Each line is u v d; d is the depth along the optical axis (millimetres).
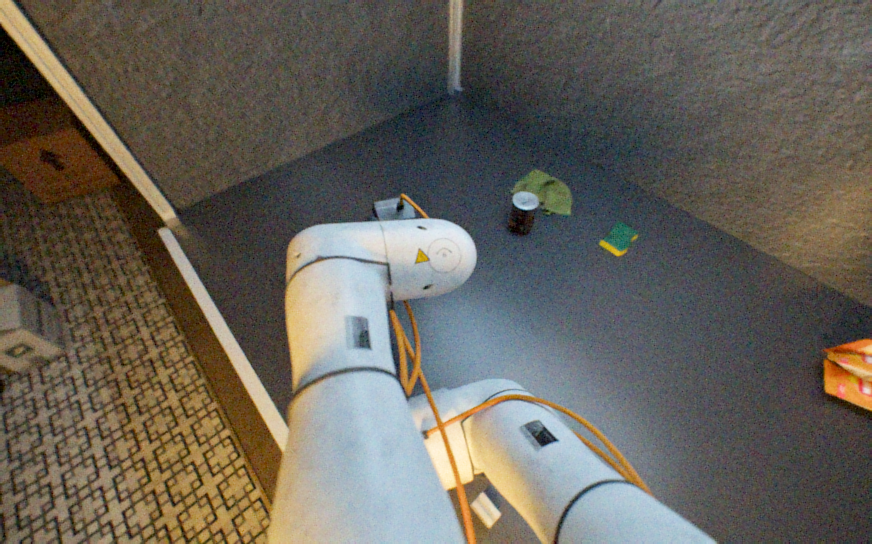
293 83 1211
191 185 1185
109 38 867
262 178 1305
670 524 247
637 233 1098
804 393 822
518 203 1054
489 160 1373
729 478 717
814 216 952
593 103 1241
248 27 1038
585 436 765
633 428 775
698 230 1143
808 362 868
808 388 829
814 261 1004
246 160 1257
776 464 732
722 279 1023
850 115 811
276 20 1073
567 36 1188
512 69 1414
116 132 978
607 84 1173
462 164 1357
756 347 893
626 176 1291
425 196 1244
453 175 1316
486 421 472
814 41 793
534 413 441
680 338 908
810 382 838
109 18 848
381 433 243
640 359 873
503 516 678
